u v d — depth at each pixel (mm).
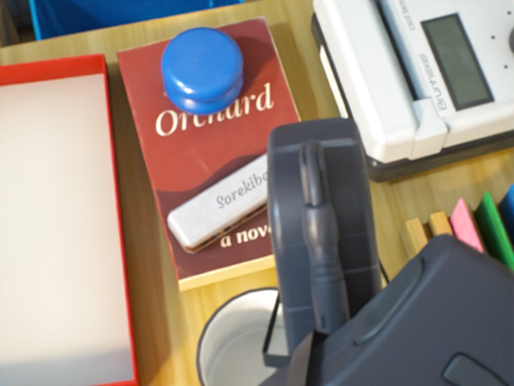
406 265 329
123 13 1488
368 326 320
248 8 783
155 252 710
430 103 676
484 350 312
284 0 786
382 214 721
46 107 747
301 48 770
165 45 745
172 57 700
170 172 708
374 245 365
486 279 313
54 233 711
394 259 709
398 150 674
